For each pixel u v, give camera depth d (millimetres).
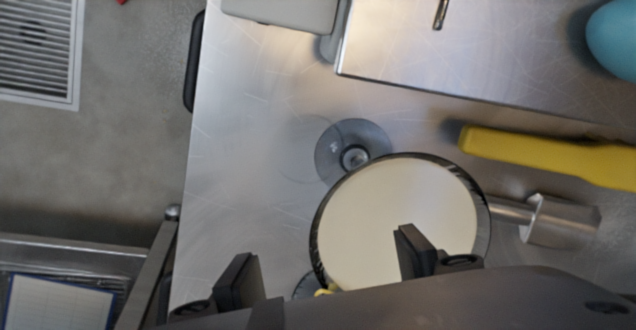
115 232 1394
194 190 462
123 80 1269
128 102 1287
